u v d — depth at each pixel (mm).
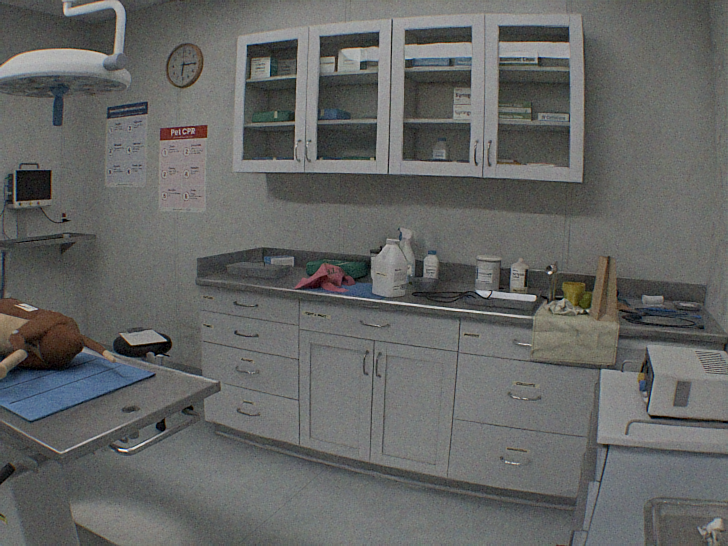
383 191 3023
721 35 2007
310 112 2778
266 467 2704
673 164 2401
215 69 3366
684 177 2386
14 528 1478
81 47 3754
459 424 2373
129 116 3708
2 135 3238
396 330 2438
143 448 1150
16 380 1343
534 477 2261
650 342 2008
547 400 2205
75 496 2208
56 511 1601
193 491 2409
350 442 2612
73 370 1476
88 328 4155
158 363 1637
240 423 2858
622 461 1282
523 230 2750
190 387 1453
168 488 2409
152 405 1310
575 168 2307
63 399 1263
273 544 2053
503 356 2261
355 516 2294
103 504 2187
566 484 2205
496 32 2360
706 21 2214
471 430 2354
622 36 2410
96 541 1755
